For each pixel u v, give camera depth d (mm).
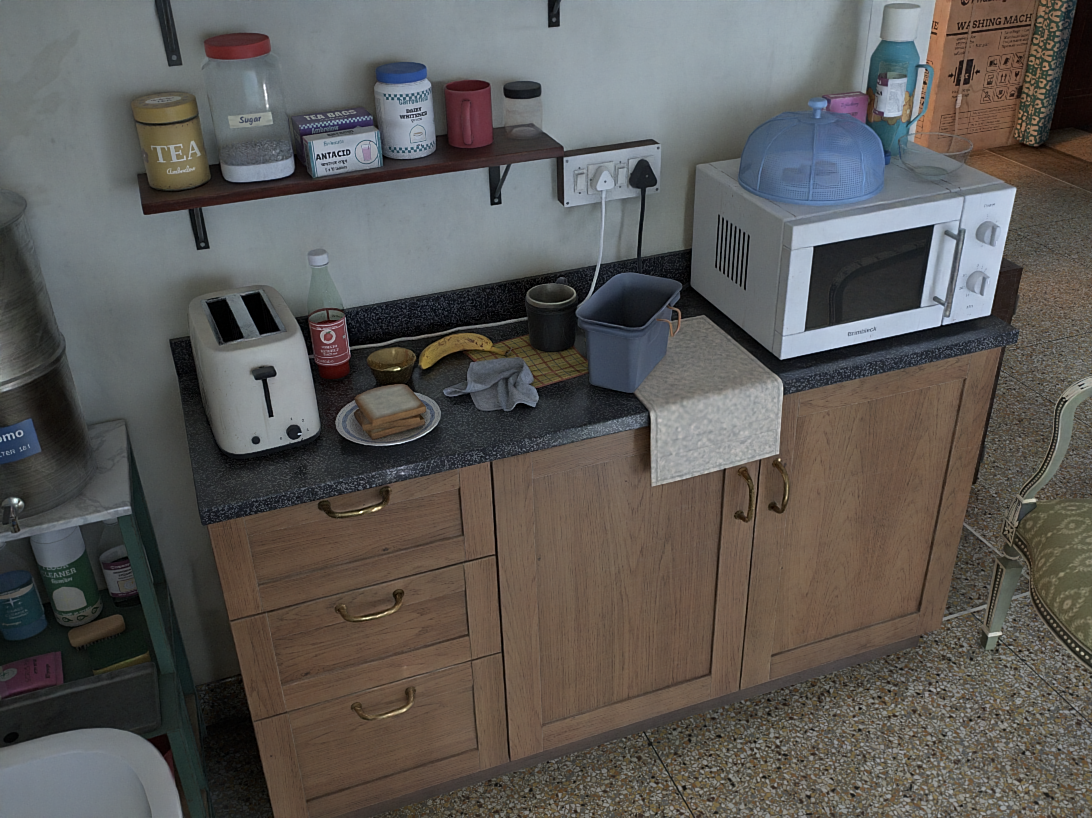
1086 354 3732
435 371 1950
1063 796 2158
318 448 1737
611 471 1892
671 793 2186
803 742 2291
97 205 1787
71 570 1961
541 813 2153
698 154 2139
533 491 1852
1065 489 3053
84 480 1760
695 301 2176
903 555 2287
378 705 1951
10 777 1252
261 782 2239
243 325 1699
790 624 2264
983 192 1906
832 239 1833
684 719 2354
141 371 1949
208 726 2374
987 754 2252
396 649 1913
